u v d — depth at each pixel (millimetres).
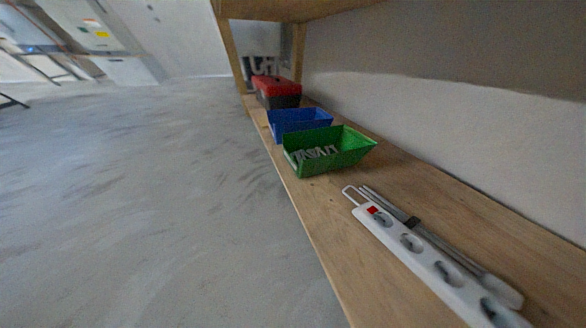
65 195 567
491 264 237
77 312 321
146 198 562
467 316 177
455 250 244
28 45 1624
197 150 826
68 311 322
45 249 418
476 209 319
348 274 223
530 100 280
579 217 273
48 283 359
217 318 318
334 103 854
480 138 357
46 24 1784
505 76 297
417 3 383
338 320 319
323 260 237
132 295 345
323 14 556
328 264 233
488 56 308
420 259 211
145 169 693
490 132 339
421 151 494
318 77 919
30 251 413
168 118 1178
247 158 775
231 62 847
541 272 229
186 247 429
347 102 749
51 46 1726
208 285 362
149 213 513
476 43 316
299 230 475
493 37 295
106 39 1657
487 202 335
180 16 2045
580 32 223
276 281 370
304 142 434
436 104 415
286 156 406
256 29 883
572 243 288
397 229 246
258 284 365
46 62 2050
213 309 329
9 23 1490
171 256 410
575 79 237
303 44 877
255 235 460
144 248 424
